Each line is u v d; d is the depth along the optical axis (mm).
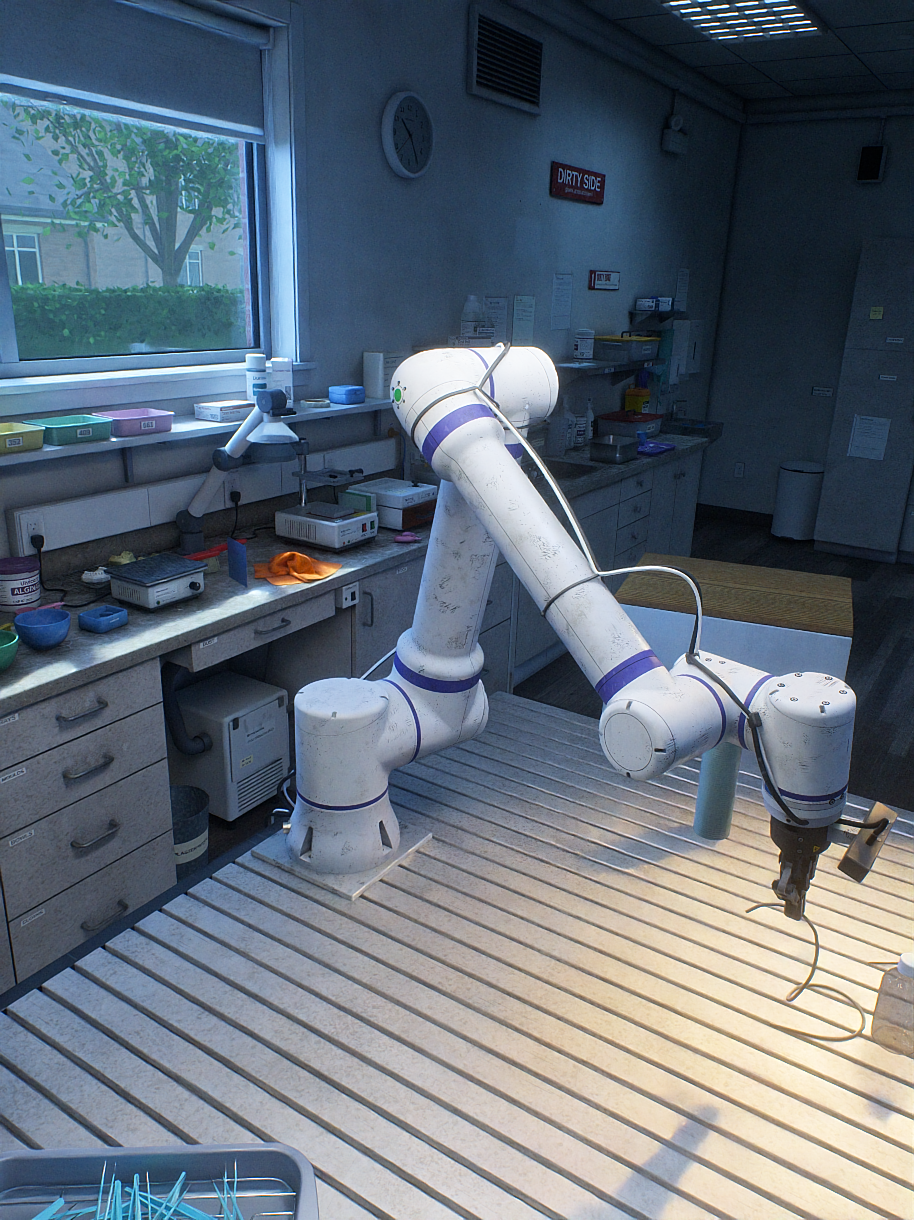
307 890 1551
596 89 4908
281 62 3127
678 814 1816
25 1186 1022
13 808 2091
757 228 6951
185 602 2596
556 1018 1313
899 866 1678
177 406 3021
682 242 6338
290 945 1427
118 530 2872
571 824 1769
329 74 3285
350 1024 1278
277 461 3029
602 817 1796
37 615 2289
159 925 1456
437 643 1588
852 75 5899
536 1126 1135
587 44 4716
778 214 6850
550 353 5081
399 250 3810
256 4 2943
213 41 2970
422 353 1316
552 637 4459
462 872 1613
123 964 1373
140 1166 1031
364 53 3409
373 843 1590
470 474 1246
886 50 5266
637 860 1666
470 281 4288
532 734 2114
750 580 3413
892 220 6477
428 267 3998
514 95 4268
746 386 7292
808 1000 1353
